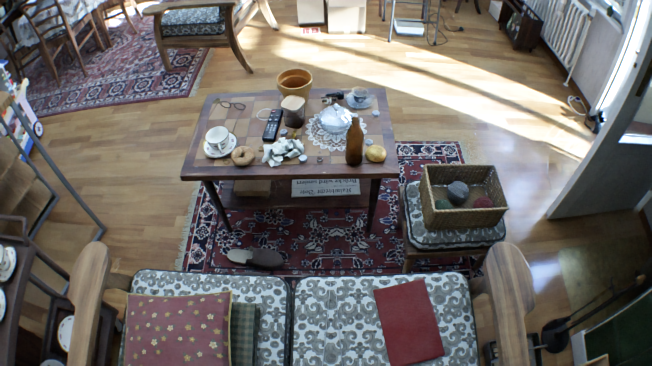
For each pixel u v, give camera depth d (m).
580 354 1.147
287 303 1.070
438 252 1.301
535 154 1.951
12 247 0.806
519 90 2.338
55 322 1.207
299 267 1.565
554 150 1.971
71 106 2.401
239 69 2.508
